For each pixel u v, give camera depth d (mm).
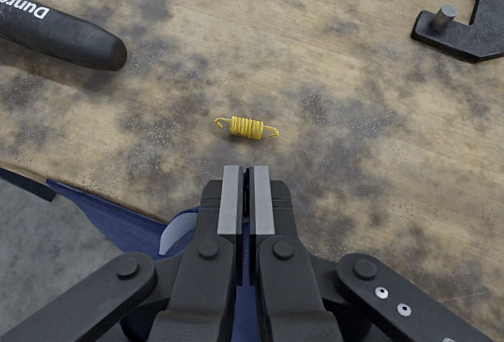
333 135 170
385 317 63
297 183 160
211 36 188
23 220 1012
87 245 995
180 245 153
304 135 169
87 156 159
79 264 975
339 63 186
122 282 70
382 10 202
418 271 148
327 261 81
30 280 953
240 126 159
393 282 70
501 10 200
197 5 196
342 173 163
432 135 173
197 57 183
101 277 71
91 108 168
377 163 166
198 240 81
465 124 177
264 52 186
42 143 160
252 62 184
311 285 69
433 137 173
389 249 151
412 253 151
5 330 906
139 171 158
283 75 181
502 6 201
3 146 159
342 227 153
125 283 70
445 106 180
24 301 933
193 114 170
